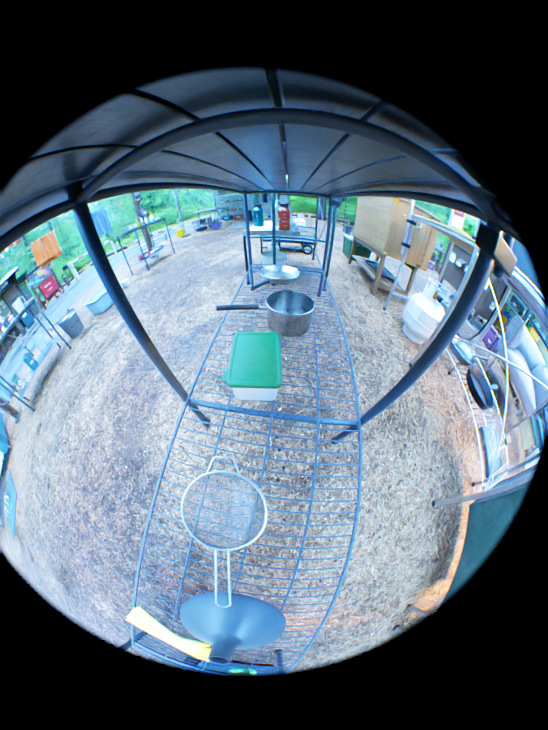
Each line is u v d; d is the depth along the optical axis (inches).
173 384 16.30
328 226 28.88
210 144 3.36
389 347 32.59
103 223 50.52
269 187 22.03
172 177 7.59
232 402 28.31
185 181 10.09
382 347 32.75
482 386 10.99
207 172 8.59
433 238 20.93
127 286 71.83
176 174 7.12
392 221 25.11
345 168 5.46
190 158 4.74
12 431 22.57
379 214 29.21
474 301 2.71
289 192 24.32
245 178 13.18
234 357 17.01
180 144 2.70
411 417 22.23
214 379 31.36
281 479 20.48
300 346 34.50
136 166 3.35
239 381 15.29
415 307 27.83
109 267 6.78
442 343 5.51
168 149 2.85
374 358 31.09
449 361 27.72
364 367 30.00
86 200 2.99
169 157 3.77
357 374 29.23
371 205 31.39
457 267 37.11
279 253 52.94
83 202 2.99
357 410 16.08
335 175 8.03
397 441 20.46
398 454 19.16
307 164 6.58
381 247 34.62
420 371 7.62
